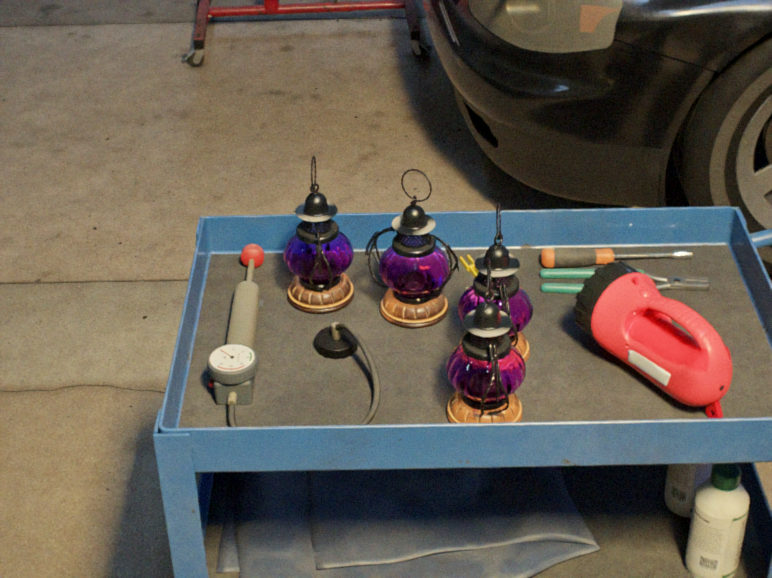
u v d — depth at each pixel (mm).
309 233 1692
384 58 4346
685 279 1765
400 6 4502
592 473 1833
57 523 2560
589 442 1462
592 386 1592
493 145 3197
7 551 2499
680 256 1818
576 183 3070
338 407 1568
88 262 3342
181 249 3385
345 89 4155
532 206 3532
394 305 1700
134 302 3188
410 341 1675
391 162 3751
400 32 4523
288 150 3822
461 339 1659
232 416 1536
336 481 1816
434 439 1458
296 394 1590
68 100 4128
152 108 4069
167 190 3641
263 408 1569
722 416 1540
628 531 1738
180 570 1563
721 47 2794
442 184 3640
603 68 2870
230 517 1772
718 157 2980
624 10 2805
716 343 1492
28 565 2467
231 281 1797
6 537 2530
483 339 1471
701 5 2773
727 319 1702
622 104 2897
